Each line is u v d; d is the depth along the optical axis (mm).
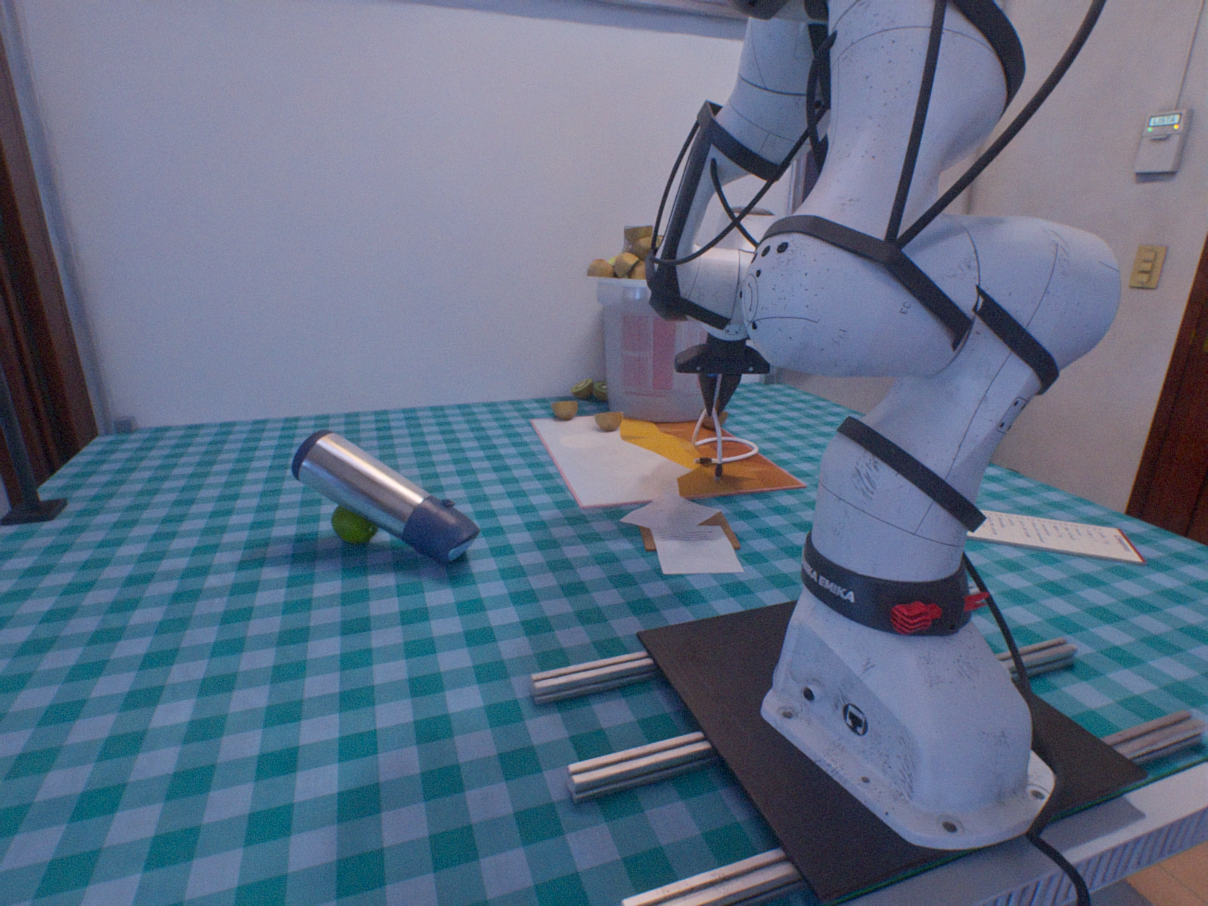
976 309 415
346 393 1470
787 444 1310
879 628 481
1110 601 774
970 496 469
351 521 855
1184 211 1869
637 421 1433
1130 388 2054
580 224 1523
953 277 409
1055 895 471
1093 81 2057
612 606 752
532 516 977
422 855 454
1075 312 427
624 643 687
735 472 1149
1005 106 452
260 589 776
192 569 817
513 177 1442
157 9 1157
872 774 480
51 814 479
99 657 651
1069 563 861
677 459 1207
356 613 732
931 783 445
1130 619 739
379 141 1336
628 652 672
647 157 1525
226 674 631
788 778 488
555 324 1578
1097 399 2151
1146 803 505
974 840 433
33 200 1753
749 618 685
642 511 988
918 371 452
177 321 1318
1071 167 2149
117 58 1160
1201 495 1914
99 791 499
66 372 1850
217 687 613
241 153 1265
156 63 1180
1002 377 438
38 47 1121
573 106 1437
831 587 504
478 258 1472
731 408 1558
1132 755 525
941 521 464
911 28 420
